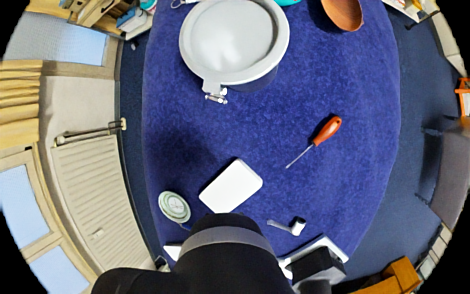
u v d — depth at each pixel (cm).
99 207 82.3
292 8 24.9
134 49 101.3
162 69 33.5
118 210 100.9
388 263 76.6
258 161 31.8
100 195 85.2
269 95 29.4
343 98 25.7
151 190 39.9
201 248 7.7
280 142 30.2
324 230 30.4
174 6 30.1
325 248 28.5
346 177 27.5
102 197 86.8
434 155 55.5
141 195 128.3
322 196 29.5
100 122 99.6
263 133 30.7
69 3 27.4
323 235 29.5
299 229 29.3
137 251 110.5
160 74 33.8
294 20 25.4
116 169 105.2
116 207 99.4
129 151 123.0
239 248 7.5
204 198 33.5
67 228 52.7
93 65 88.9
